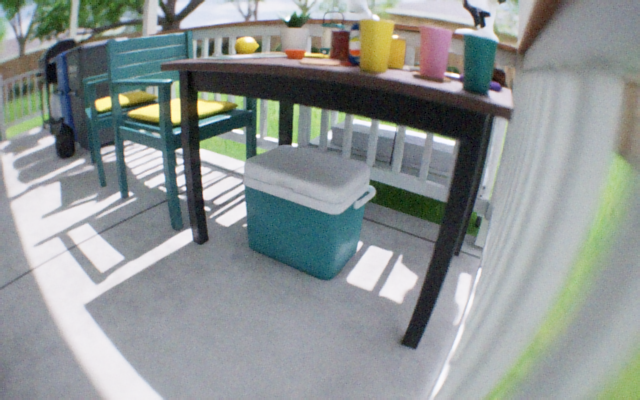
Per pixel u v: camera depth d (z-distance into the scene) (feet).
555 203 0.636
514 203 1.814
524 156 1.683
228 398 2.311
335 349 2.914
